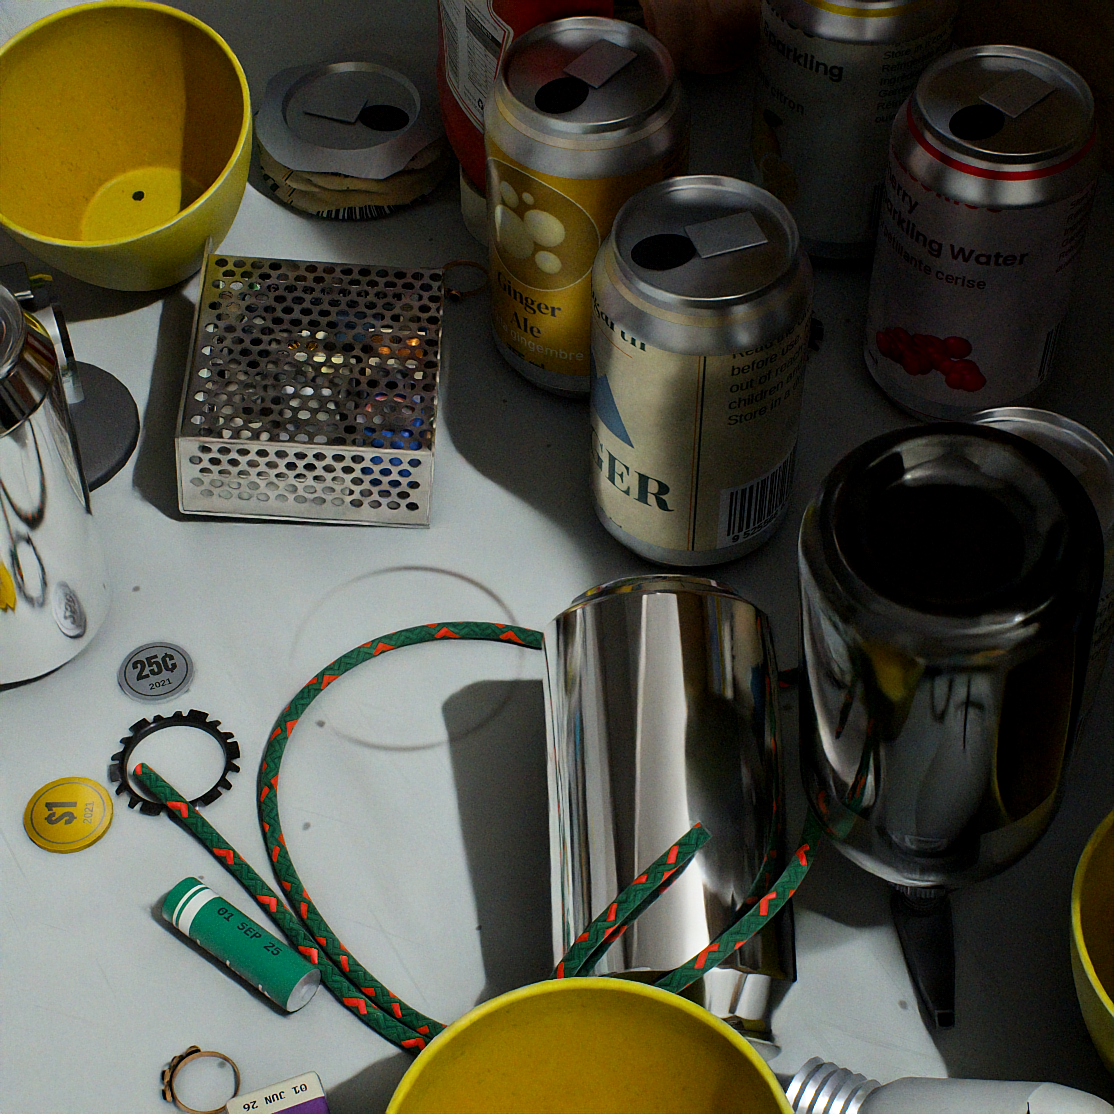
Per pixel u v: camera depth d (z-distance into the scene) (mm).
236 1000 641
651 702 603
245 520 756
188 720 701
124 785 685
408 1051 630
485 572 742
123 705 707
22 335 633
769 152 804
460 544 749
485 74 775
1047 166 693
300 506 746
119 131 835
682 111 719
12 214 797
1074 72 713
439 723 702
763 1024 587
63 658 706
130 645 723
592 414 712
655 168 713
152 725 699
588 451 776
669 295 650
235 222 852
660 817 591
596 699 609
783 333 662
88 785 686
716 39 877
